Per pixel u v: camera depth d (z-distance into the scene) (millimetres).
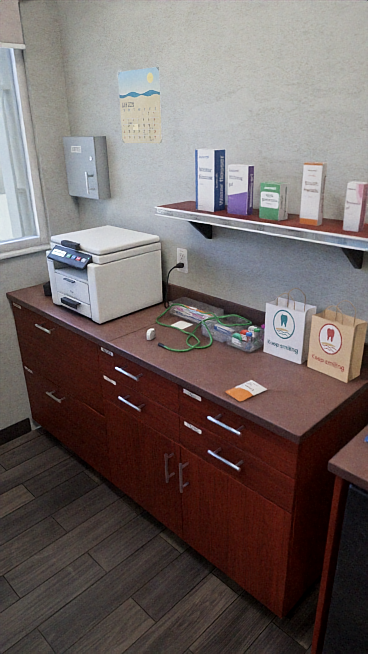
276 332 1734
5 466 2589
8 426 2763
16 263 2523
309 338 1719
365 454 1241
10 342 2626
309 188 1486
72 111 2468
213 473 1691
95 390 2148
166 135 2041
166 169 2103
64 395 2408
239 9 1618
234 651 1655
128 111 2164
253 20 1594
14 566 1997
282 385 1573
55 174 2541
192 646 1674
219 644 1679
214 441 1631
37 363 2533
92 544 2094
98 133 2369
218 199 1774
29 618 1783
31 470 2554
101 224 2586
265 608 1800
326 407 1447
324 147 1551
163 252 2287
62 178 2576
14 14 2145
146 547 2073
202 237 2070
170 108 1978
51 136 2466
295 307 1743
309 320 1685
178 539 2109
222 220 1691
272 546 1577
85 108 2383
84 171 2417
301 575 1678
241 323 2032
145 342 1906
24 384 2764
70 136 2450
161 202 2191
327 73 1471
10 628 1748
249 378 1621
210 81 1794
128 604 1828
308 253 1714
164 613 1791
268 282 1885
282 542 1534
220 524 1756
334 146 1526
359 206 1386
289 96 1584
